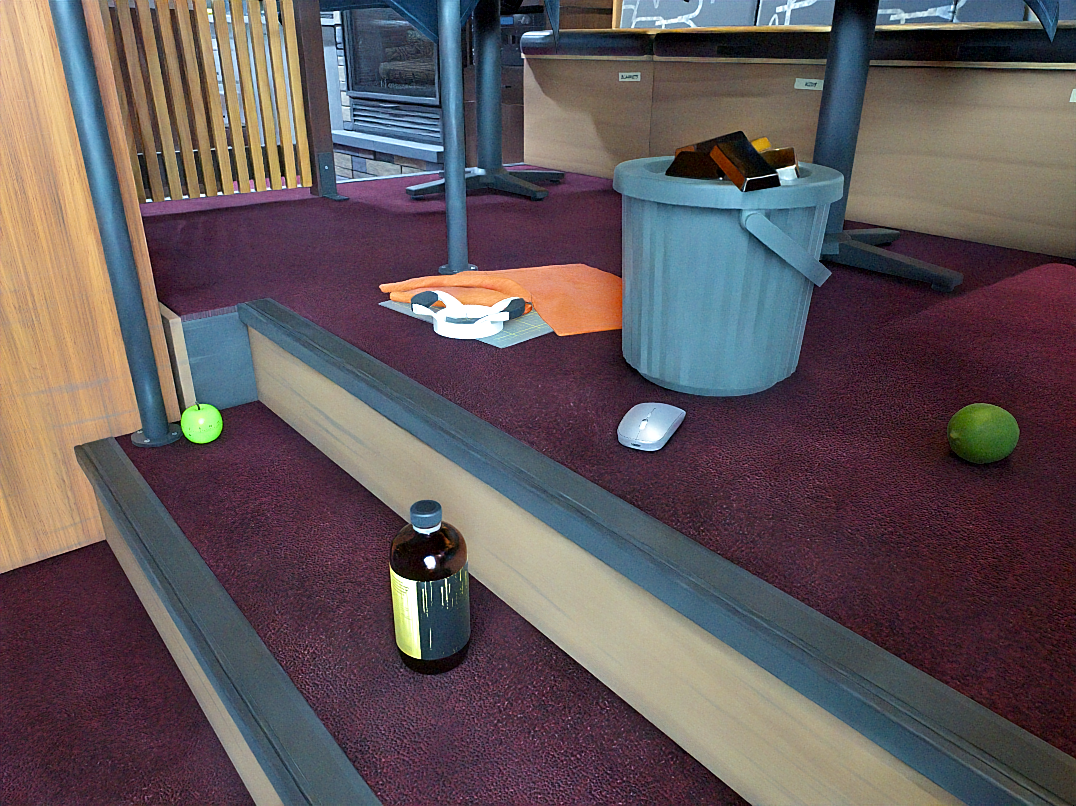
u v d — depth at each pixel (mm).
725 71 2178
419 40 3793
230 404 1365
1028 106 1641
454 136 1406
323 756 689
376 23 4013
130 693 994
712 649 640
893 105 1852
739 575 641
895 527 714
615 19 3005
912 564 663
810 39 1935
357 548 982
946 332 1212
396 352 1116
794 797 610
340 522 1036
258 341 1314
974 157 1746
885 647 570
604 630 751
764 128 2130
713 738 667
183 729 942
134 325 1166
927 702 517
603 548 699
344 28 3931
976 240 1786
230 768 892
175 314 1280
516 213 2064
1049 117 1617
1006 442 793
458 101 1386
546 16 2894
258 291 1390
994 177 1725
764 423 912
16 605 1149
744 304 908
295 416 1267
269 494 1099
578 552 751
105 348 1209
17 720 953
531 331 1196
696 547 678
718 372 947
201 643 820
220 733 910
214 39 4623
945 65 1725
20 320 1126
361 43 3997
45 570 1226
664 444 854
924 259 1637
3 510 1191
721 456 837
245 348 1350
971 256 1664
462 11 1743
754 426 904
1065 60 1551
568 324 1216
